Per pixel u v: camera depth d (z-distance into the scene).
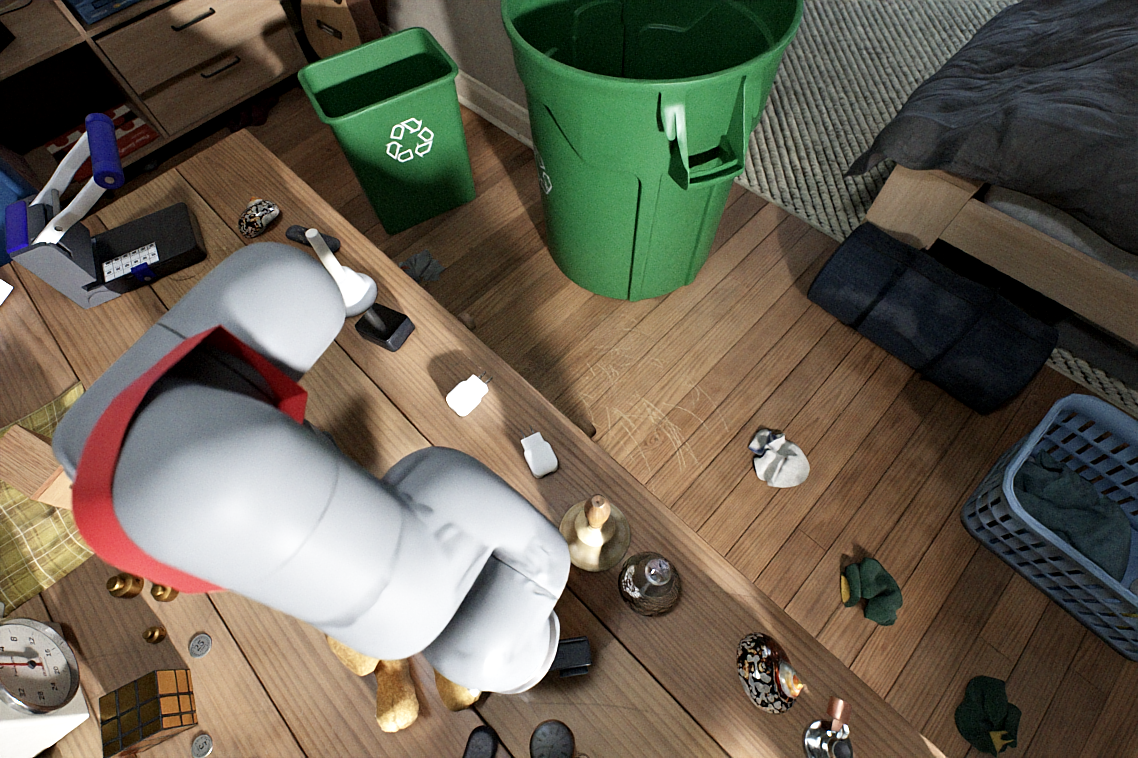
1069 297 1.340
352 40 2.012
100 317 0.851
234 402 0.245
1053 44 1.386
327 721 0.569
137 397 0.240
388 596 0.282
